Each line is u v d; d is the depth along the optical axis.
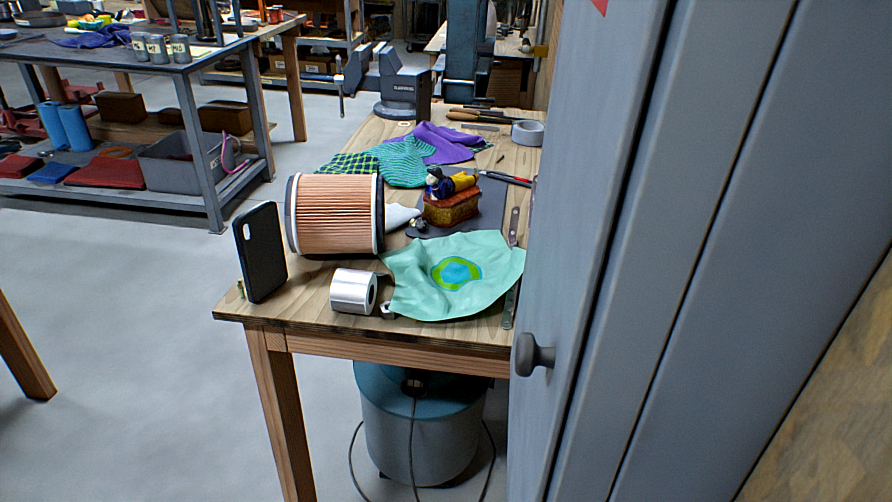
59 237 2.613
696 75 0.163
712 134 0.173
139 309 2.184
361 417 1.770
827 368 0.217
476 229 1.107
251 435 1.691
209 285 2.341
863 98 0.161
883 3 0.147
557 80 0.451
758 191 0.182
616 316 0.219
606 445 0.266
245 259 0.814
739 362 0.225
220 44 2.570
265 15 3.137
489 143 1.535
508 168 1.396
